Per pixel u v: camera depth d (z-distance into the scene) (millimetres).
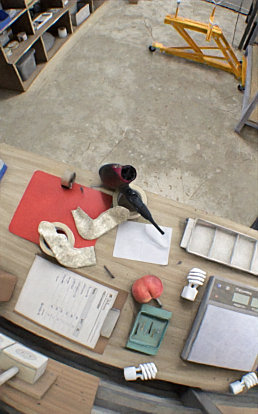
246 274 822
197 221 871
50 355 866
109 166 817
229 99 2100
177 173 1861
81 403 430
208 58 2154
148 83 2123
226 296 753
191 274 780
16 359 428
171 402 744
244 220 1763
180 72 2182
